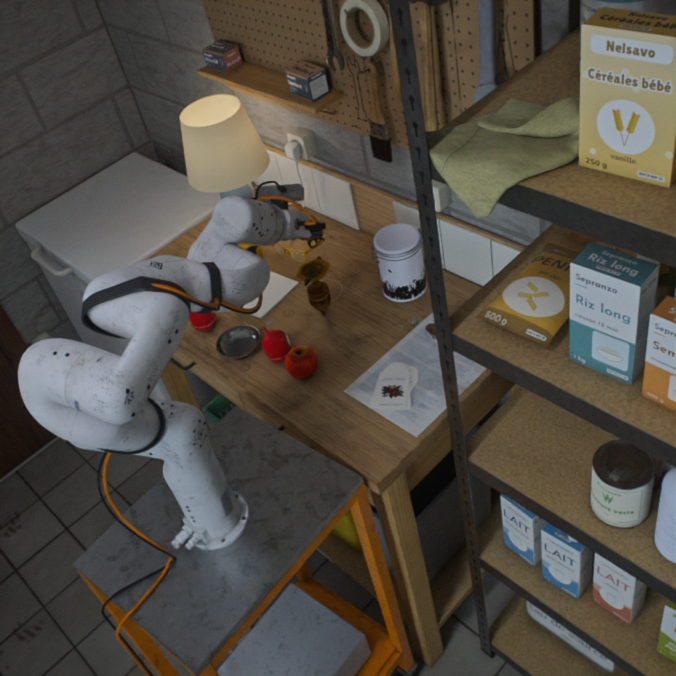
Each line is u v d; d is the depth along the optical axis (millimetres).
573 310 1144
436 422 1589
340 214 2122
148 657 1712
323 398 1694
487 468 1511
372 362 1745
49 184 2592
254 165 2046
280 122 2112
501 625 2088
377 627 2000
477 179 1023
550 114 1015
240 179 2035
